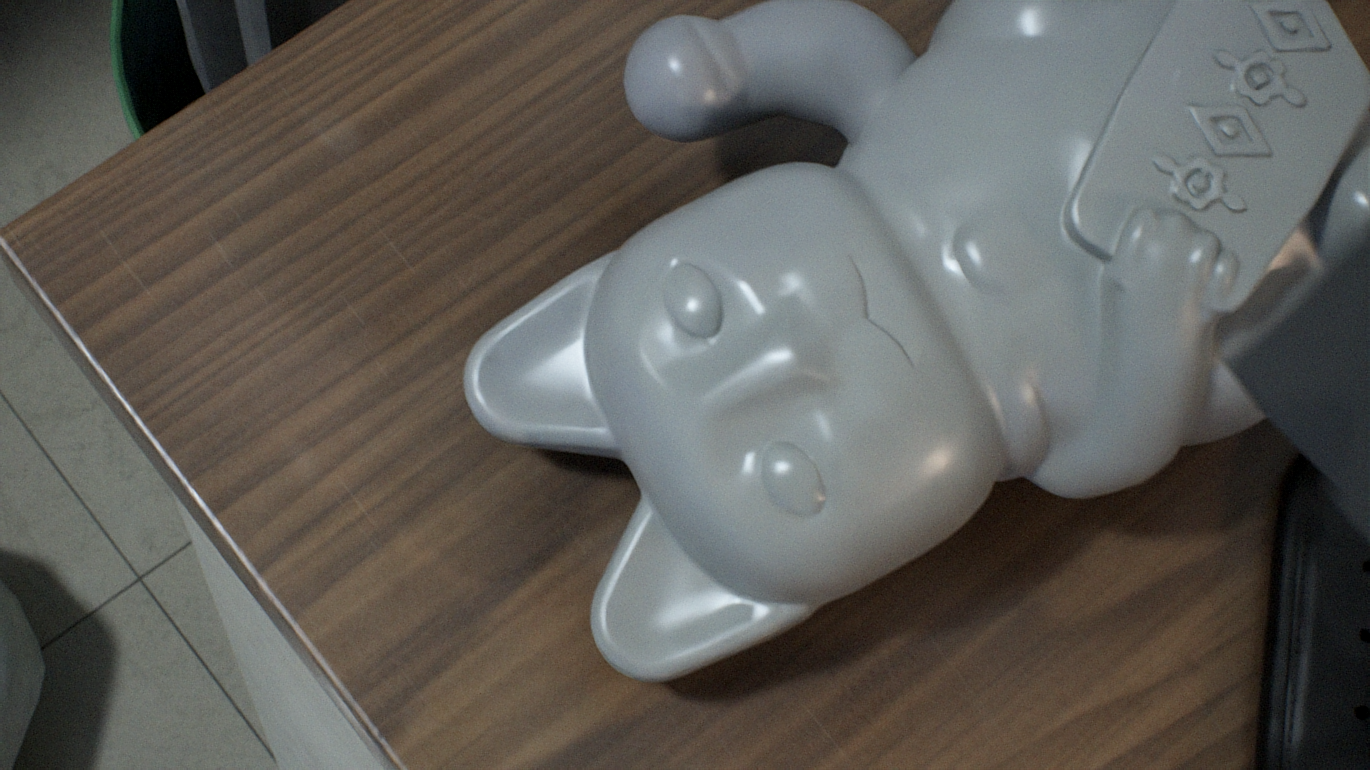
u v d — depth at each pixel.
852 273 0.372
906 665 0.418
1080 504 0.430
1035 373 0.379
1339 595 0.420
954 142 0.383
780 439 0.371
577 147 0.442
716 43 0.400
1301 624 0.419
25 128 1.407
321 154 0.436
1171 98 0.370
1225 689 0.422
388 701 0.407
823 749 0.412
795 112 0.410
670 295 0.376
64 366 1.365
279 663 0.645
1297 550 0.425
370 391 0.423
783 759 0.411
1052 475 0.394
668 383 0.374
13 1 1.432
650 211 0.440
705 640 0.388
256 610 0.597
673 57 0.397
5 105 1.411
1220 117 0.369
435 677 0.409
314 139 0.437
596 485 0.422
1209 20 0.371
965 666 0.419
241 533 0.413
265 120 0.437
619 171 0.441
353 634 0.410
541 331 0.399
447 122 0.441
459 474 0.420
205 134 0.435
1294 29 0.369
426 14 0.447
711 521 0.374
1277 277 0.379
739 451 0.372
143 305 0.424
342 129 0.438
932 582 0.423
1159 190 0.369
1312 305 0.051
